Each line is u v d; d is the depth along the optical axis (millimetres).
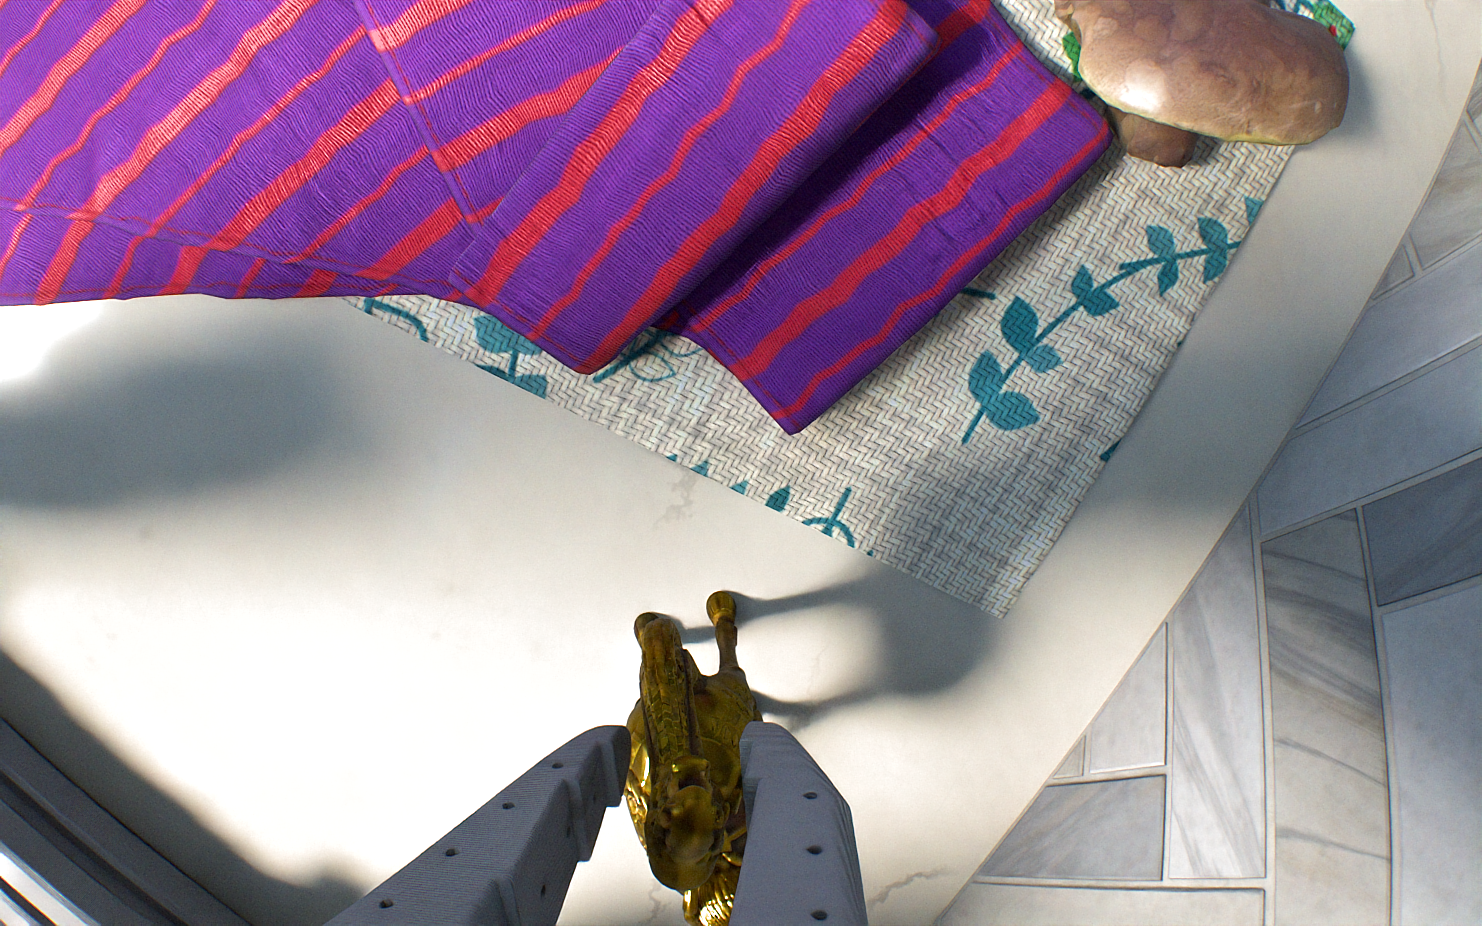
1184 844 156
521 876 86
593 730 116
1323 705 142
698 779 95
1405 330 158
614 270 139
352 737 184
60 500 162
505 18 133
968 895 208
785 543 178
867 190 150
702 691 128
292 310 155
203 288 150
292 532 168
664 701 110
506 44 134
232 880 195
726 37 128
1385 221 167
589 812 106
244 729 181
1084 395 171
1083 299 165
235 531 167
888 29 127
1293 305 171
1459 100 159
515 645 180
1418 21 153
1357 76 156
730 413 166
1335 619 147
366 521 169
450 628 178
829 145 136
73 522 163
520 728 187
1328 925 120
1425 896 106
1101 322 167
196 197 142
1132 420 174
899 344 152
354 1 132
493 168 142
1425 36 154
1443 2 152
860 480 173
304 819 190
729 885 120
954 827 206
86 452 159
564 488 170
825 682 189
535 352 159
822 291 152
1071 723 199
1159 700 181
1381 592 140
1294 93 111
